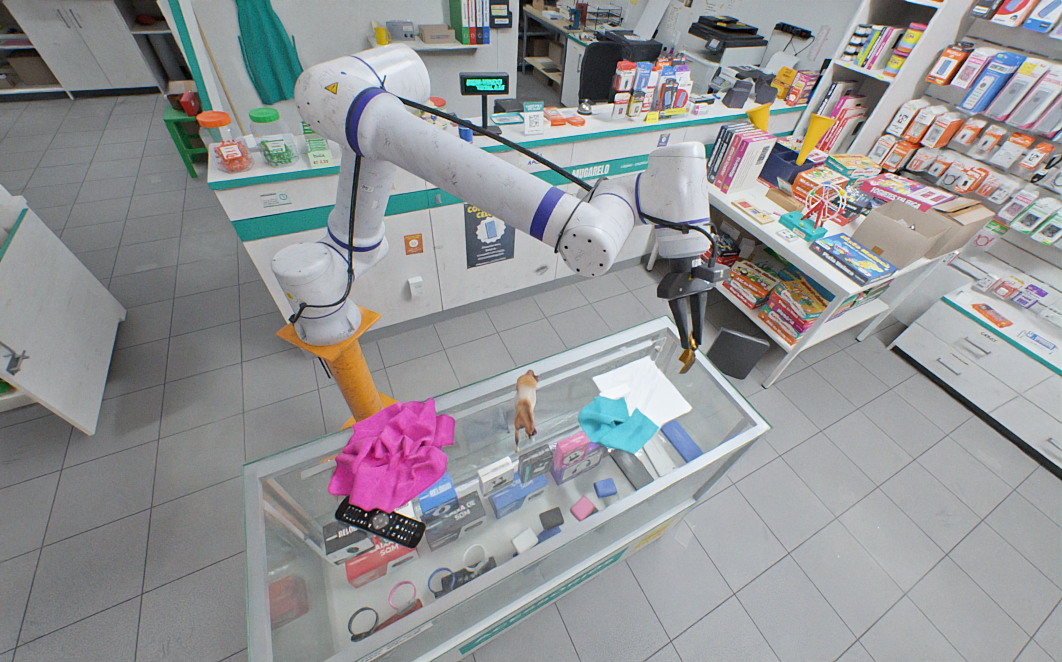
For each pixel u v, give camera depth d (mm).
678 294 769
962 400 2485
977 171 2292
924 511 2000
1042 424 2166
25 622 1427
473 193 725
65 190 3122
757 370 2520
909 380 2578
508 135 1977
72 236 2782
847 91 2638
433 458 900
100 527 1641
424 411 978
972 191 2424
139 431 1918
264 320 2437
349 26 3070
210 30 2750
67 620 1441
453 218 2076
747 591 1694
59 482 1739
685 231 720
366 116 718
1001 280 2422
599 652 1514
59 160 3391
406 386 2216
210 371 2169
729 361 2386
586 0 5173
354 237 1199
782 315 2244
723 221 2884
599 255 684
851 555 1829
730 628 1602
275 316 2466
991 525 1982
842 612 1674
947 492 2080
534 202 699
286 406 2072
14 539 1588
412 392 2194
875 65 2384
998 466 2211
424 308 2406
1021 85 2064
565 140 2044
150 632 1439
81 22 3842
